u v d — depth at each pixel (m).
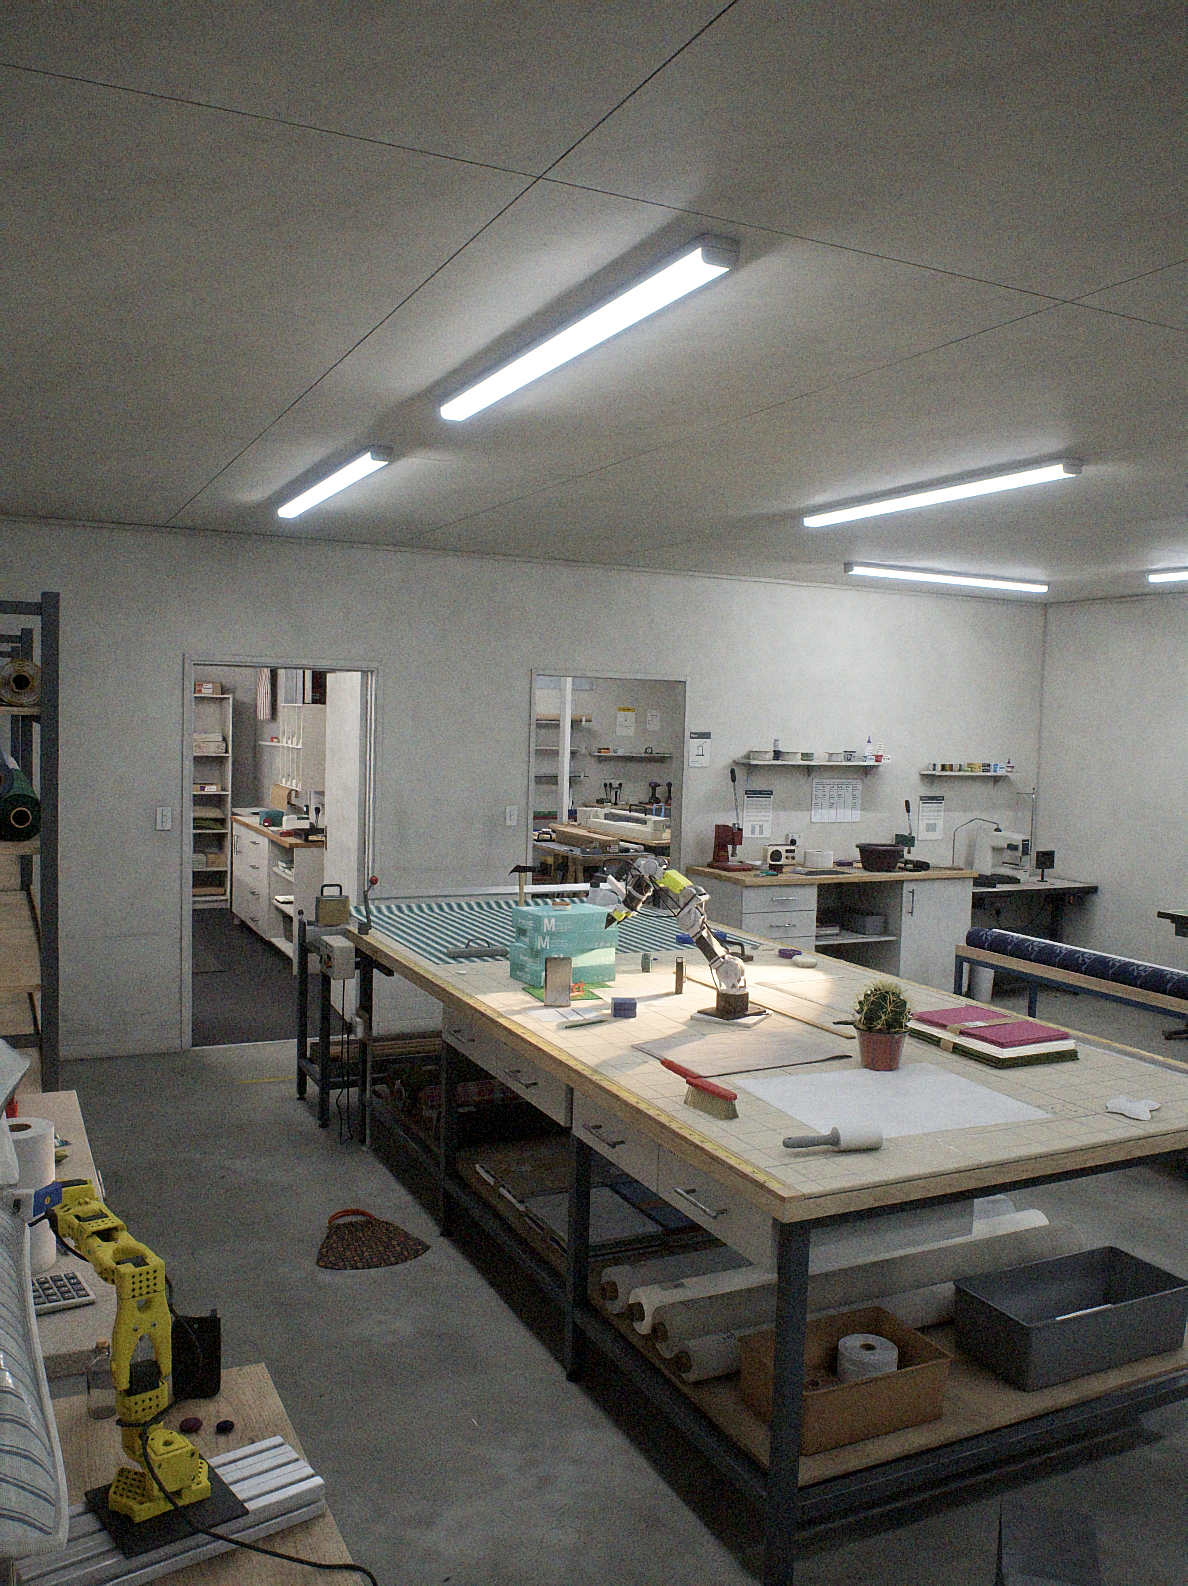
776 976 4.543
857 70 1.714
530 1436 3.164
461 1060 5.257
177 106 1.868
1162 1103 3.095
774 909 7.417
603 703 13.363
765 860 8.015
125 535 6.333
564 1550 2.722
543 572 7.334
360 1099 5.300
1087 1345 3.044
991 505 5.108
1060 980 5.599
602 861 9.520
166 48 1.698
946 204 2.155
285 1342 3.600
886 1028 3.326
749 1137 2.775
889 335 2.910
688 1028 3.744
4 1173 0.921
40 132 1.958
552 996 3.976
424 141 1.975
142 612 6.395
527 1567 2.661
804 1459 2.685
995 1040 3.408
